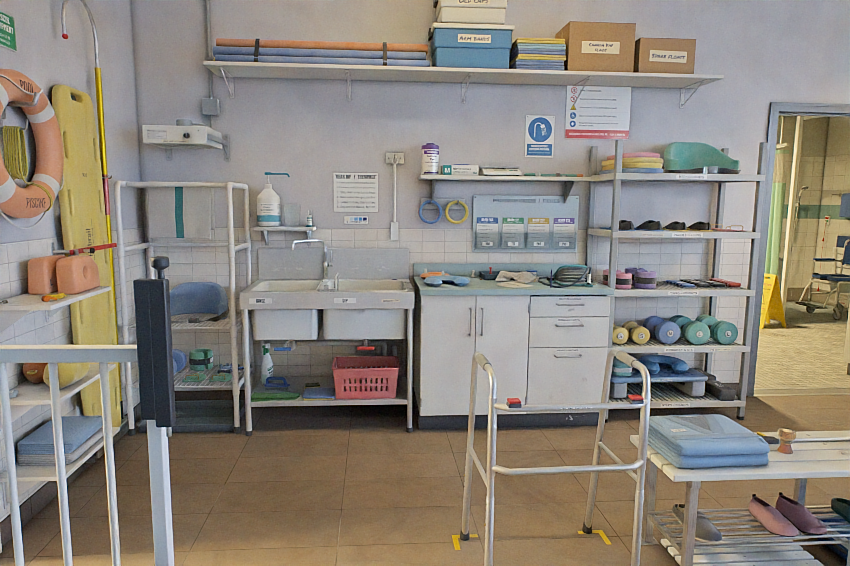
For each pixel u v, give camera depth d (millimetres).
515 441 3572
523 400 3697
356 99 3960
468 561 2375
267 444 3494
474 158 4073
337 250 4070
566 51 3739
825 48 4154
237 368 3611
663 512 2482
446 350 3615
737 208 4265
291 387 3916
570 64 3712
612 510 2780
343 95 3950
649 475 2474
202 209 3804
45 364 2568
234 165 3958
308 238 4027
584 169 4142
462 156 4065
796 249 8773
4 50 2477
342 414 3996
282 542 2495
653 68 3763
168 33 3815
